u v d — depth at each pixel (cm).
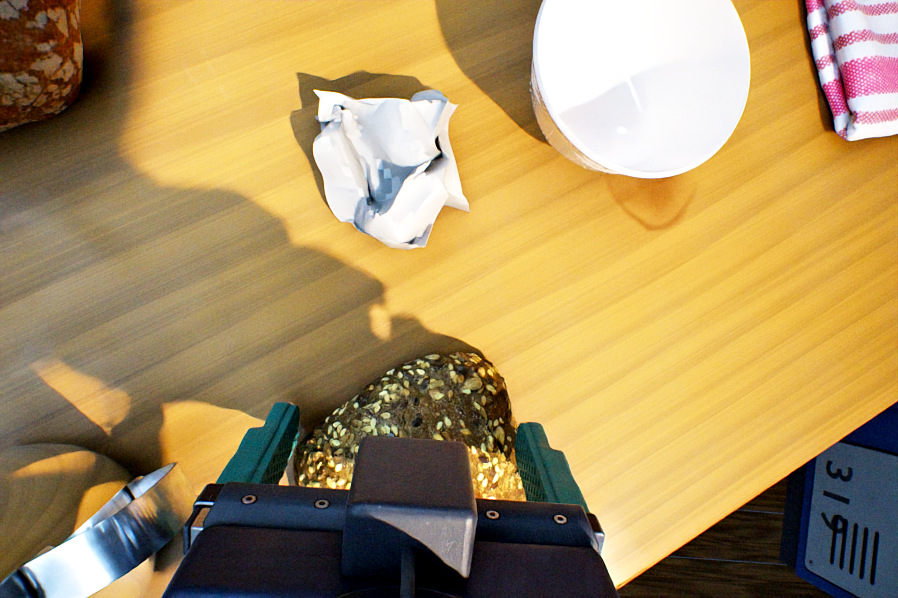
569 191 30.0
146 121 26.0
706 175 31.7
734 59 25.4
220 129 26.6
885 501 52.3
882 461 53.2
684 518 31.0
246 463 20.3
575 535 16.5
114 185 25.6
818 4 32.3
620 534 30.2
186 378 26.1
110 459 24.1
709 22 25.8
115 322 25.5
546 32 25.6
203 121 26.4
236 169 26.7
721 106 25.8
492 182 29.2
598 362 30.2
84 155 25.4
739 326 31.9
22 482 19.4
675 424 31.0
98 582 16.2
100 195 25.5
